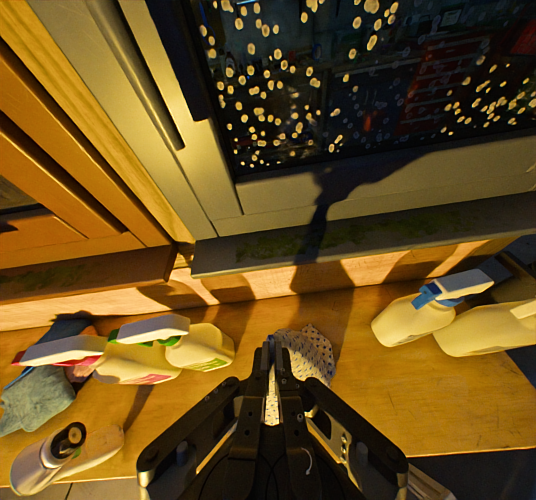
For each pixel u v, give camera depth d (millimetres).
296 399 104
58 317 534
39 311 493
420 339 421
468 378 367
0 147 175
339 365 409
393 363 399
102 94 160
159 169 215
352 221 299
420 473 458
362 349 423
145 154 201
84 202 230
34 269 328
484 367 375
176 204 255
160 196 253
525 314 249
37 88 158
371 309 478
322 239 287
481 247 410
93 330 519
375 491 76
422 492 412
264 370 134
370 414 353
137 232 290
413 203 286
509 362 375
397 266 449
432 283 240
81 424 296
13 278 322
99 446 328
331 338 447
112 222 263
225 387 118
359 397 371
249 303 534
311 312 494
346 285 512
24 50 143
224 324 504
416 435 328
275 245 292
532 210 270
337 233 289
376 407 358
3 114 168
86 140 194
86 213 241
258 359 150
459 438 319
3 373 498
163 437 89
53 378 425
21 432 408
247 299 535
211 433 102
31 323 553
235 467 73
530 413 327
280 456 83
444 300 267
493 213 275
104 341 282
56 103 171
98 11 91
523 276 393
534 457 655
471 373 372
